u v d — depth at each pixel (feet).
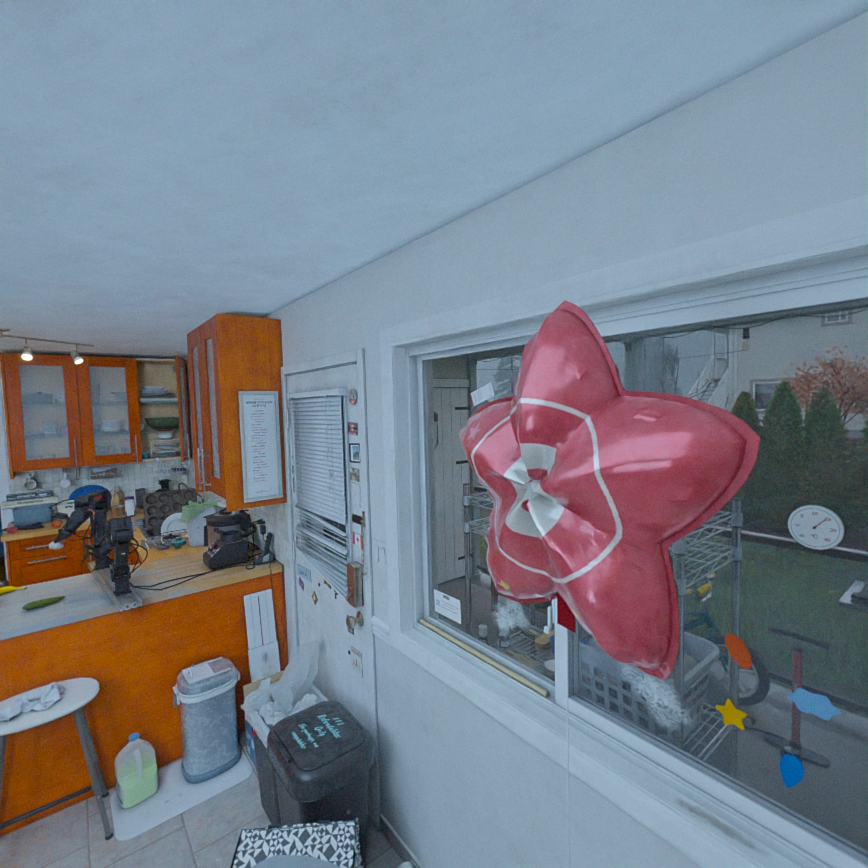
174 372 15.998
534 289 3.858
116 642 7.469
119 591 7.554
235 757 7.933
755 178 2.652
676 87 2.765
